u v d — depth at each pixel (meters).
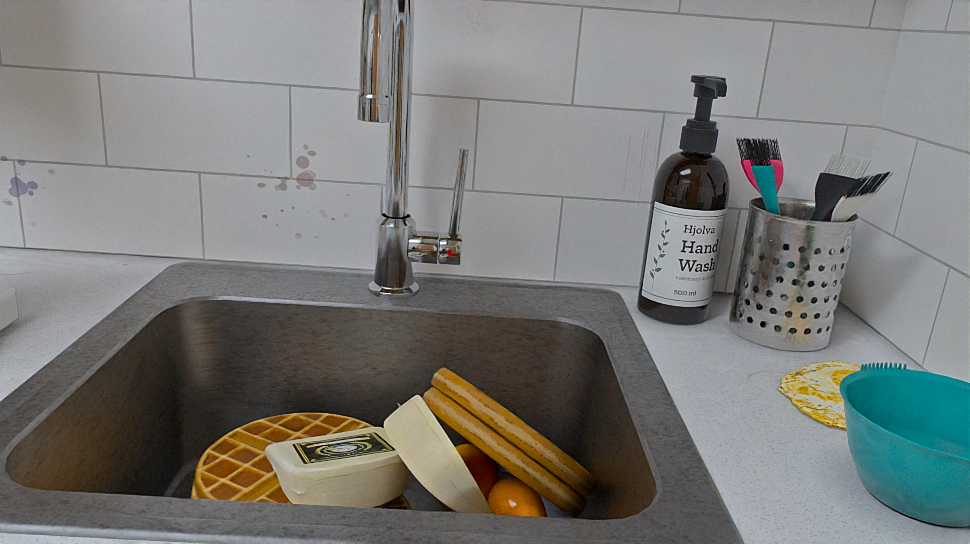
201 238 0.864
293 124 0.824
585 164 0.841
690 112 0.823
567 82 0.812
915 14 0.771
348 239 0.866
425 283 0.844
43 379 0.577
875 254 0.818
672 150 0.836
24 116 0.818
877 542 0.466
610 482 0.635
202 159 0.835
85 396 0.589
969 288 0.662
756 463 0.542
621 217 0.860
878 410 0.555
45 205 0.850
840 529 0.476
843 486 0.522
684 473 0.519
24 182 0.841
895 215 0.785
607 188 0.850
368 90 0.554
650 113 0.823
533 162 0.839
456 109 0.820
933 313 0.711
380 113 0.559
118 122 0.821
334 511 0.454
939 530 0.482
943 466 0.453
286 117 0.821
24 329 0.666
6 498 0.444
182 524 0.430
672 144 0.834
